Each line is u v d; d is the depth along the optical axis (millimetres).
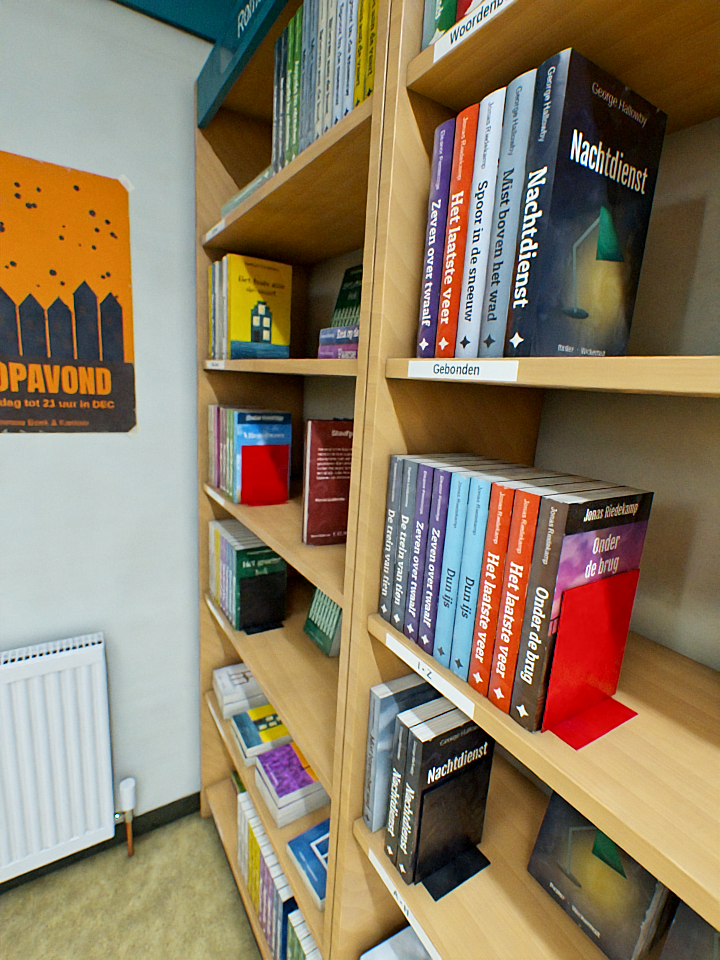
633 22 395
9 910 1260
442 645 523
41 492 1158
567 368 363
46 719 1183
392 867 634
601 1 376
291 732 880
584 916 569
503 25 407
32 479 1143
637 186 437
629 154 422
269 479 1146
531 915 586
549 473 521
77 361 1140
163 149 1144
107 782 1298
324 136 649
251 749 1184
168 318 1227
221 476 1207
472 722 610
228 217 1005
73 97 1036
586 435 669
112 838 1437
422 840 600
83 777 1265
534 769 412
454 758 606
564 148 379
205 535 1355
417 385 593
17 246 1037
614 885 550
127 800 1359
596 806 364
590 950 553
